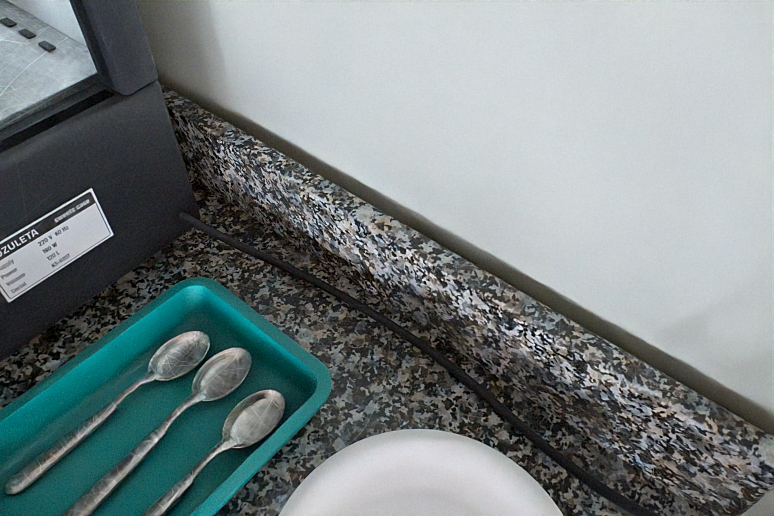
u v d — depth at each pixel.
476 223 0.365
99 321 0.422
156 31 0.473
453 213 0.373
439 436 0.321
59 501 0.339
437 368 0.400
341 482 0.307
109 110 0.353
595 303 0.340
